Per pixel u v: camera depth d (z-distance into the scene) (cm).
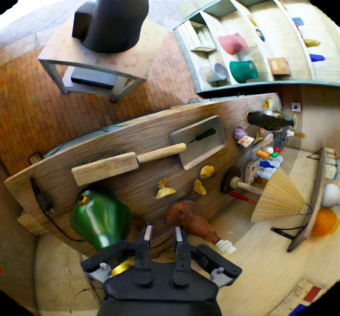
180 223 44.3
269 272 22.7
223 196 59.9
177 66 119.2
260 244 37.6
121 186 33.0
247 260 33.0
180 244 11.4
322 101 51.0
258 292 16.1
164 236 47.0
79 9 12.7
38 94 66.9
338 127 45.5
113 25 21.0
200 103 85.0
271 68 61.9
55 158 23.4
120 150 30.8
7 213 42.6
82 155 26.5
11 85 48.8
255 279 22.7
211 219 62.0
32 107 67.4
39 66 57.7
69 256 46.6
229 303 16.1
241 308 11.7
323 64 31.2
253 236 43.2
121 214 22.1
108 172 26.2
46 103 73.2
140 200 36.9
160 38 41.4
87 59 32.3
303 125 77.5
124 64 39.4
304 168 67.1
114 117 105.4
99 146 28.1
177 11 91.2
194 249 10.9
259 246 36.9
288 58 55.1
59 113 81.5
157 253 48.9
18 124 63.7
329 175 41.5
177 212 41.7
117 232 18.5
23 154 71.3
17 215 52.2
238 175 59.4
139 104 112.8
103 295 24.8
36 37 40.6
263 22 44.3
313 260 14.7
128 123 68.0
